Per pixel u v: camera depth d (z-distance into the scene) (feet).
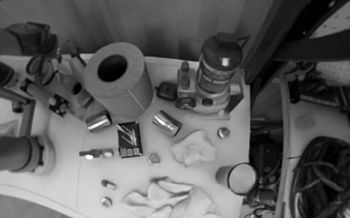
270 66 1.558
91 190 1.312
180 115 1.575
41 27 0.774
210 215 1.170
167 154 1.449
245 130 1.511
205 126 1.534
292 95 1.354
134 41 2.088
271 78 1.467
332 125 1.236
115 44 1.276
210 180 1.359
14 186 1.276
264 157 2.965
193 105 1.236
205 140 1.412
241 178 0.985
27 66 1.474
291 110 1.311
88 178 1.355
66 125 1.546
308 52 0.716
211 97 1.227
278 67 1.374
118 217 1.225
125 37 1.975
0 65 1.554
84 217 1.194
